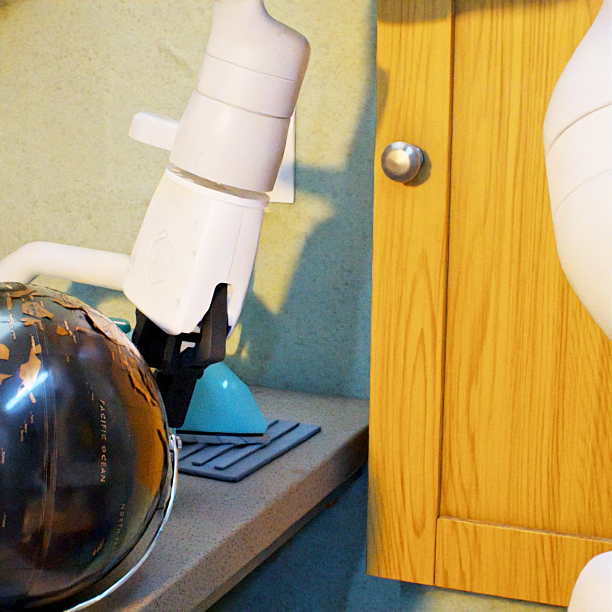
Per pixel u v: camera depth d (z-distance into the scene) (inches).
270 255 54.64
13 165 58.06
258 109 39.60
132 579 38.02
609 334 24.44
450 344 46.87
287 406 53.08
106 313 57.77
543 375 45.91
